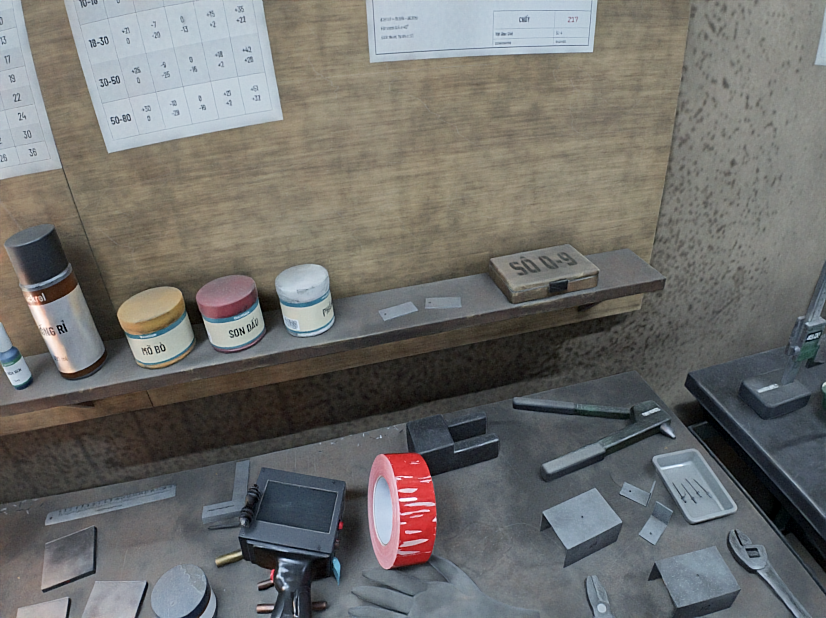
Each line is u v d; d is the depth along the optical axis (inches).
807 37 27.77
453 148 24.86
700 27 26.02
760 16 26.43
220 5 19.30
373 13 20.95
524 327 31.73
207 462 32.43
